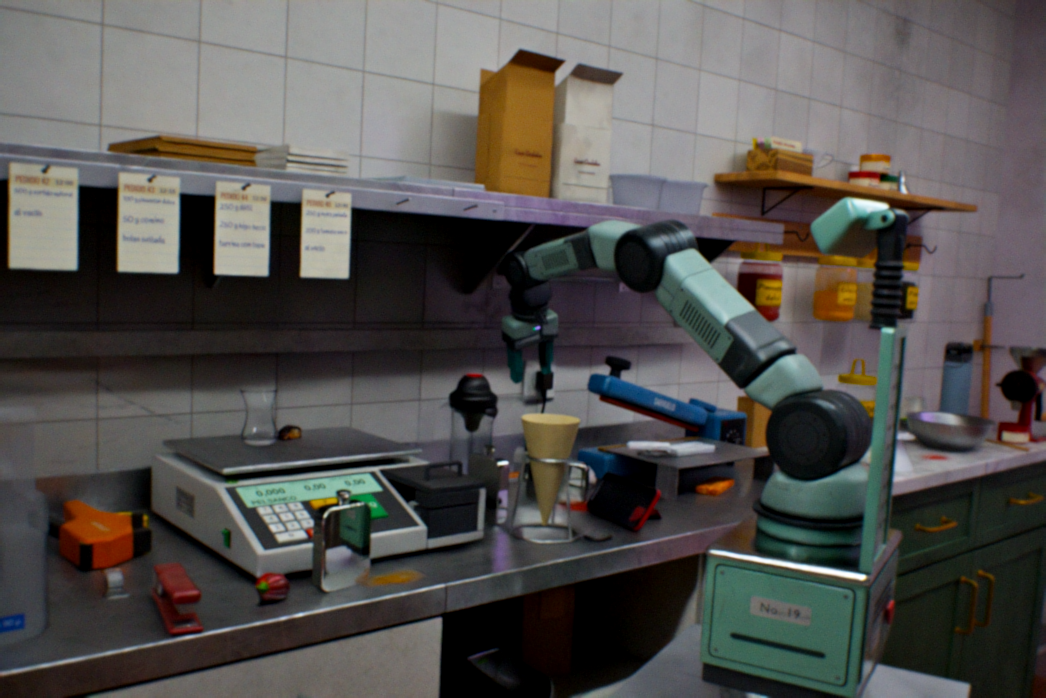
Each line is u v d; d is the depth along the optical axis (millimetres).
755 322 1393
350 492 1234
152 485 1509
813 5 2556
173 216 1274
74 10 1416
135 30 1475
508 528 1544
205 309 1596
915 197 2632
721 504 1795
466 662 1590
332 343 1730
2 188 1382
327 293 1737
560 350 2111
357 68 1725
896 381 1210
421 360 1882
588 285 2143
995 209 3351
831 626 1197
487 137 1766
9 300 1404
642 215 1868
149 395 1552
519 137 1759
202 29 1541
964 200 3199
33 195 1162
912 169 2965
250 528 1267
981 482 2388
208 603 1160
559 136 1838
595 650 1791
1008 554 2545
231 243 1329
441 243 1882
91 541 1244
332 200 1420
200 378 1604
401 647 1246
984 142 3248
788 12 2491
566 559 1416
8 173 1154
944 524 2299
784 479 1310
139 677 1025
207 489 1344
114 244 1492
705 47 2302
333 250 1430
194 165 1307
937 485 2210
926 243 3067
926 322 3122
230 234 1326
